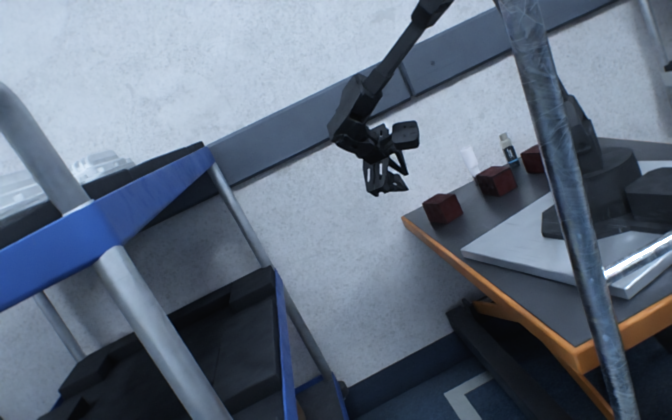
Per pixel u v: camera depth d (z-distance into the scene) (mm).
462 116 1397
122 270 410
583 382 878
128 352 1215
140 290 418
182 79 1251
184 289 1356
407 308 1484
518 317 734
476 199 1223
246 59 1268
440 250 1054
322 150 1347
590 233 473
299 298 1419
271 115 1289
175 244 1328
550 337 638
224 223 1340
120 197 464
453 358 1540
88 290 1312
